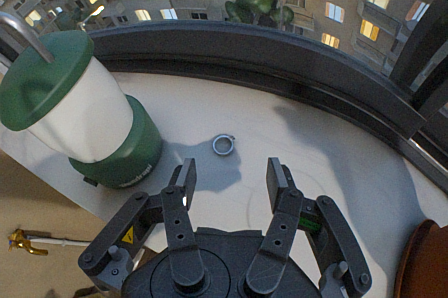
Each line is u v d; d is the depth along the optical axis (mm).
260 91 185
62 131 117
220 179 176
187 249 74
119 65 273
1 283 576
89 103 114
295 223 70
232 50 165
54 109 103
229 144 182
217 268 71
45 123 108
